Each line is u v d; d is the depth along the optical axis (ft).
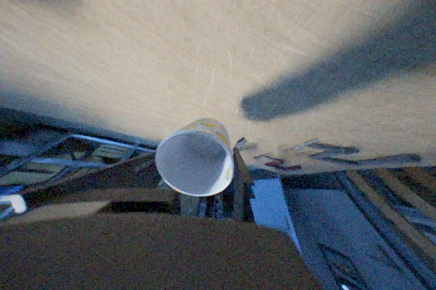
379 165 1.179
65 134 5.721
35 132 5.680
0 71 0.821
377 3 0.396
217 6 0.391
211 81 0.584
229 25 0.415
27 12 0.540
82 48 0.585
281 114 0.724
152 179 0.308
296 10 0.389
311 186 7.332
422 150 0.929
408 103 0.638
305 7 0.386
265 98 0.633
